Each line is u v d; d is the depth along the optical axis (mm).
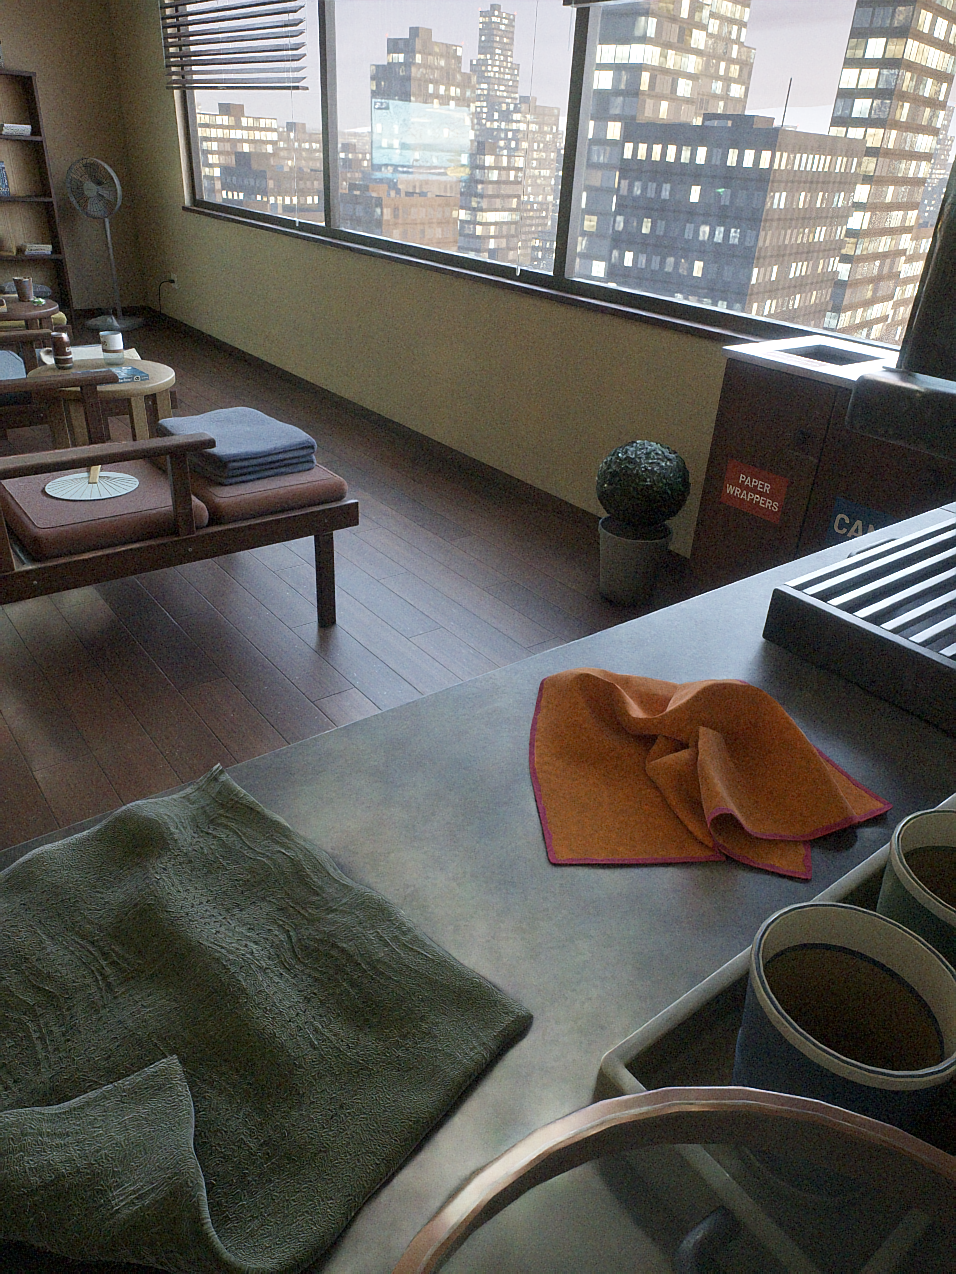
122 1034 359
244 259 4713
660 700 595
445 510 3205
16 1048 354
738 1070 321
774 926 313
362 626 2417
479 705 596
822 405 1877
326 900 429
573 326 2933
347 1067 354
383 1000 379
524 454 3308
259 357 4887
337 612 2479
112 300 5925
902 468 1776
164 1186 295
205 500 2136
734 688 555
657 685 610
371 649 2312
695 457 2676
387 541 2931
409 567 2764
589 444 3021
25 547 1971
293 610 2474
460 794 514
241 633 2346
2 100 5091
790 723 539
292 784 513
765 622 693
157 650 2247
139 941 401
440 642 2364
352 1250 301
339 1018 373
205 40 4342
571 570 2813
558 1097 354
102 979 384
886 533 919
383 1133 331
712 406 2577
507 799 512
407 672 2223
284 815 490
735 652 680
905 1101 270
